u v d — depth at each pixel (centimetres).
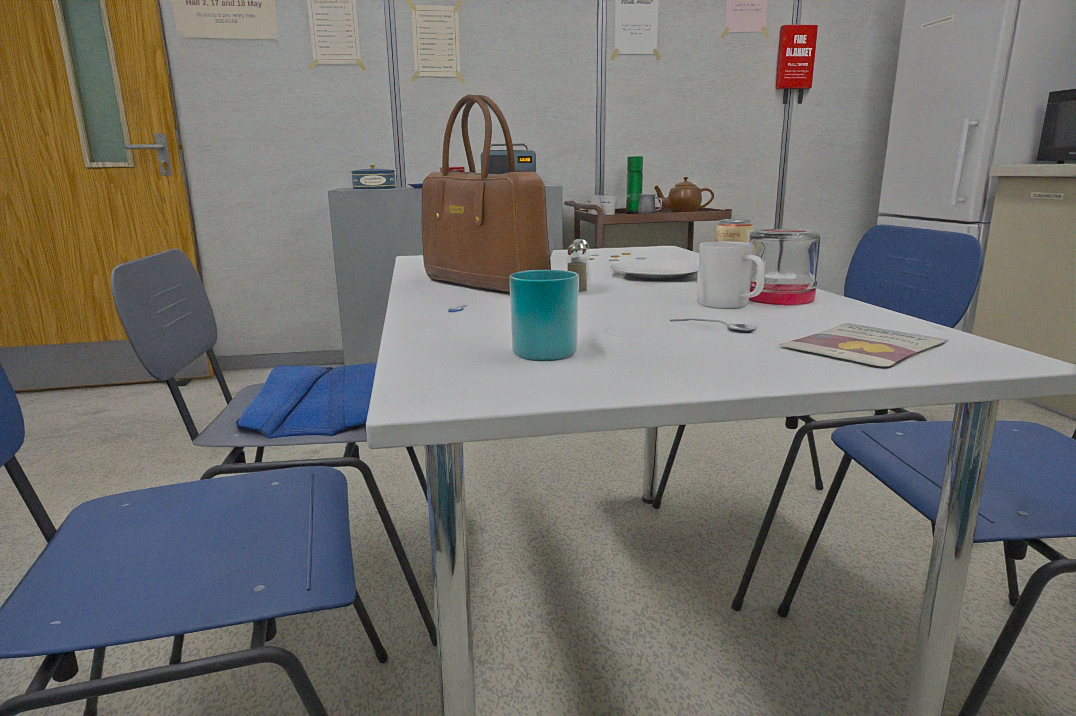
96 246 295.9
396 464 224.5
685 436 242.8
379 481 212.6
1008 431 126.9
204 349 148.3
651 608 149.5
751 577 146.3
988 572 160.6
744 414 65.5
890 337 82.7
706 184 348.3
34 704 70.3
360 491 206.2
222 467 123.9
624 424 63.8
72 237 293.1
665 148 339.9
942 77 289.8
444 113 319.1
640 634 141.4
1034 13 260.6
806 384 68.3
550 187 294.0
